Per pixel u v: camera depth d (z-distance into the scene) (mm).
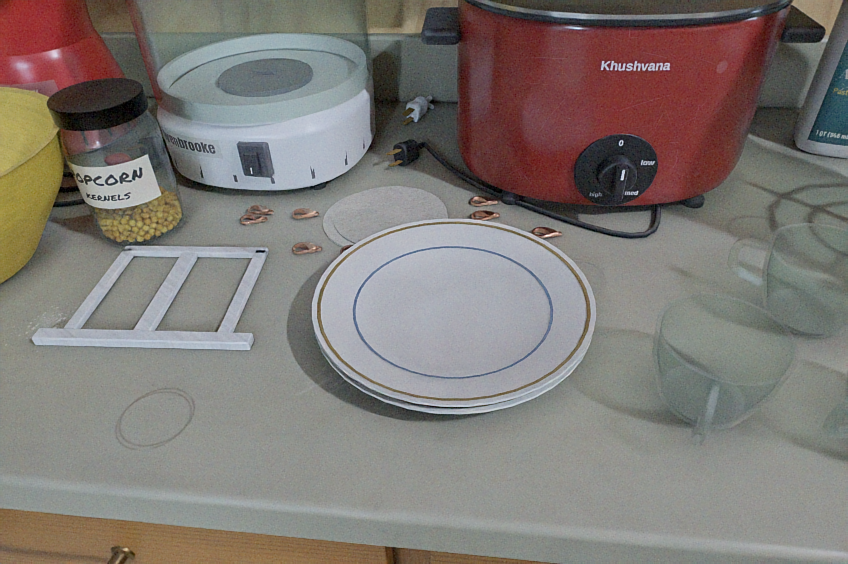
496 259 500
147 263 539
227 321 466
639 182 542
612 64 480
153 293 506
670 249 532
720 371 421
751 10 462
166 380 430
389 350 429
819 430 380
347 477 364
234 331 467
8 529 471
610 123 510
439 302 469
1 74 635
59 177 513
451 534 347
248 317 479
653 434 382
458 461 371
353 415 401
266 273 523
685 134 518
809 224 555
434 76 773
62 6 632
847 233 543
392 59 765
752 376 416
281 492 358
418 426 392
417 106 738
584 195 555
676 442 377
